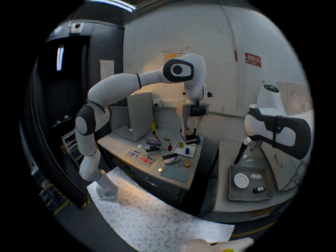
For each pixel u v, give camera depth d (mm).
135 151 737
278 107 115
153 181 592
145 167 581
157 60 847
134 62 973
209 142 948
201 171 1157
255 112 161
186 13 443
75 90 1696
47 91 727
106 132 1054
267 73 379
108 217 297
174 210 423
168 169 562
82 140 299
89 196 738
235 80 600
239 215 409
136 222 320
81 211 420
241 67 504
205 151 1012
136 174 682
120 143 848
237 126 739
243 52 425
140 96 829
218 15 320
